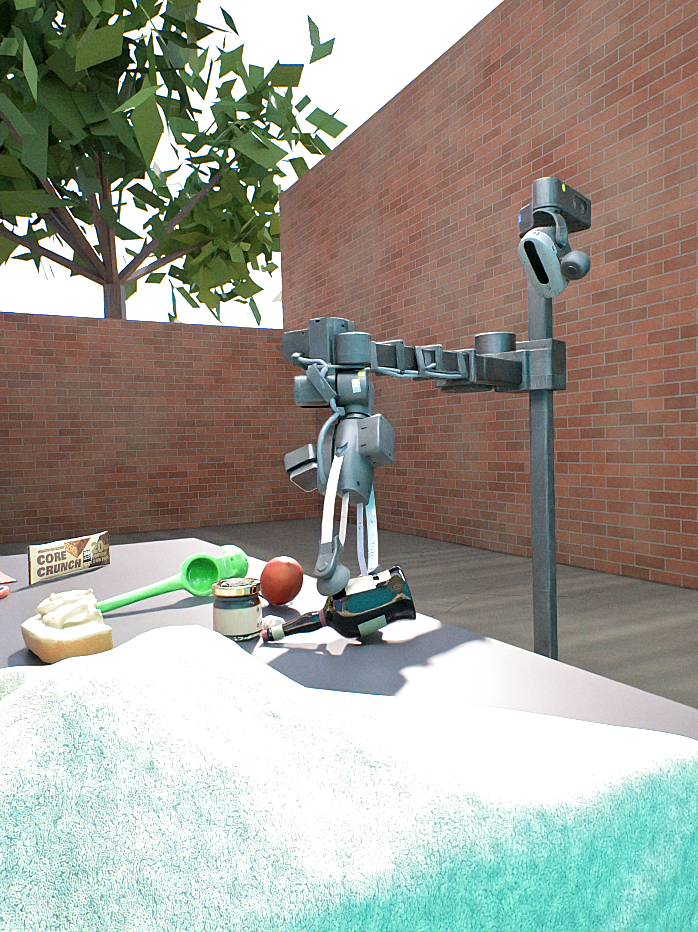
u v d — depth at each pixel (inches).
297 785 14.33
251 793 13.57
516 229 218.82
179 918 11.75
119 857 11.95
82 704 13.28
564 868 15.54
